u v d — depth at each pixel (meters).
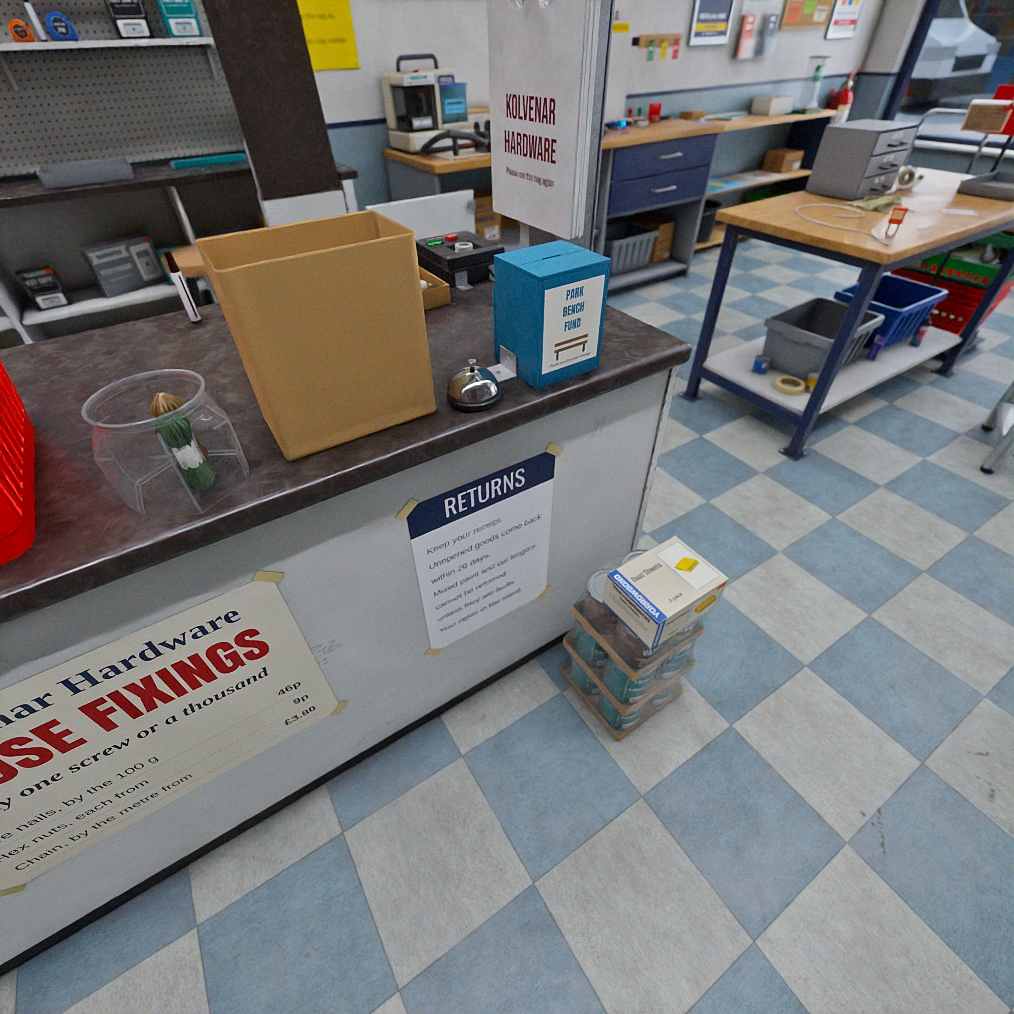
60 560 0.578
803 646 1.440
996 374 2.510
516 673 1.401
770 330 2.172
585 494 1.073
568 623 1.378
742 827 1.119
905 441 2.129
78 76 1.969
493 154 1.003
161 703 0.776
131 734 0.778
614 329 0.988
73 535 0.607
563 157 0.850
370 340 0.664
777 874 1.056
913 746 1.235
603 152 2.771
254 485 0.667
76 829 0.829
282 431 0.668
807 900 1.023
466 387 0.766
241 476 0.682
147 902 1.047
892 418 2.255
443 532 0.900
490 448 0.846
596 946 0.980
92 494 0.662
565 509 1.064
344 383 0.678
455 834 1.123
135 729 0.777
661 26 3.086
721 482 1.967
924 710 1.299
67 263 2.239
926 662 1.395
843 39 3.884
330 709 1.016
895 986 0.929
